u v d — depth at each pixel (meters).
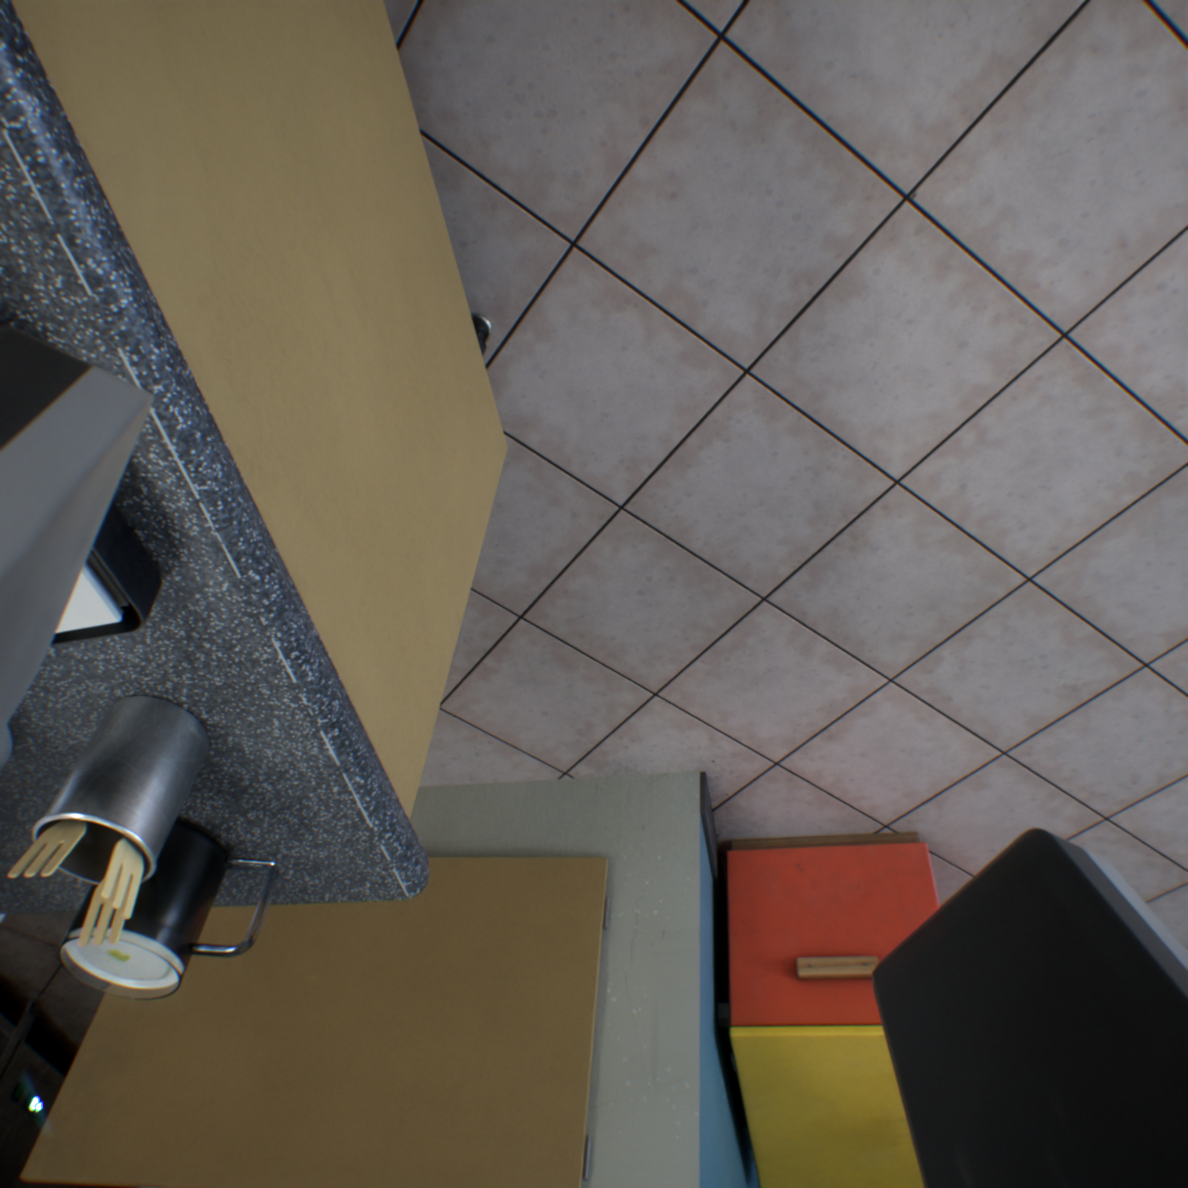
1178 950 0.069
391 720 0.845
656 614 1.761
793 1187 2.264
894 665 1.794
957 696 1.831
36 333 0.499
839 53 1.167
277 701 0.666
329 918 1.851
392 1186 1.491
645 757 2.015
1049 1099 0.065
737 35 1.164
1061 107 1.185
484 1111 1.556
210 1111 1.607
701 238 1.322
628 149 1.257
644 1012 1.670
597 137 1.250
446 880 1.883
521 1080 1.586
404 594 0.899
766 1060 1.873
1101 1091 0.062
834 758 1.970
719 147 1.246
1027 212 1.266
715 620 1.759
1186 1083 0.058
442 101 1.238
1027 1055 0.068
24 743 0.718
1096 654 1.737
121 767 0.628
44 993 2.925
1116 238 1.278
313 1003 1.727
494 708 1.956
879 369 1.423
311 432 0.742
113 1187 3.192
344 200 0.841
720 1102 1.865
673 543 1.656
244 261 0.666
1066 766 1.929
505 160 1.278
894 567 1.650
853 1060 1.845
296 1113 1.589
